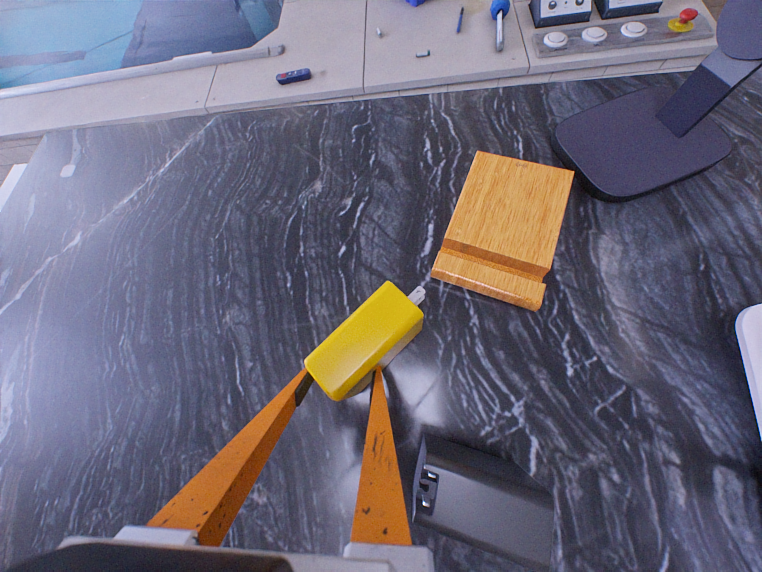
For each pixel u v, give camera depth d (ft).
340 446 0.628
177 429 0.689
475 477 0.424
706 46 2.370
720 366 0.581
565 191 0.701
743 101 0.784
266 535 0.589
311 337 0.722
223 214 0.899
